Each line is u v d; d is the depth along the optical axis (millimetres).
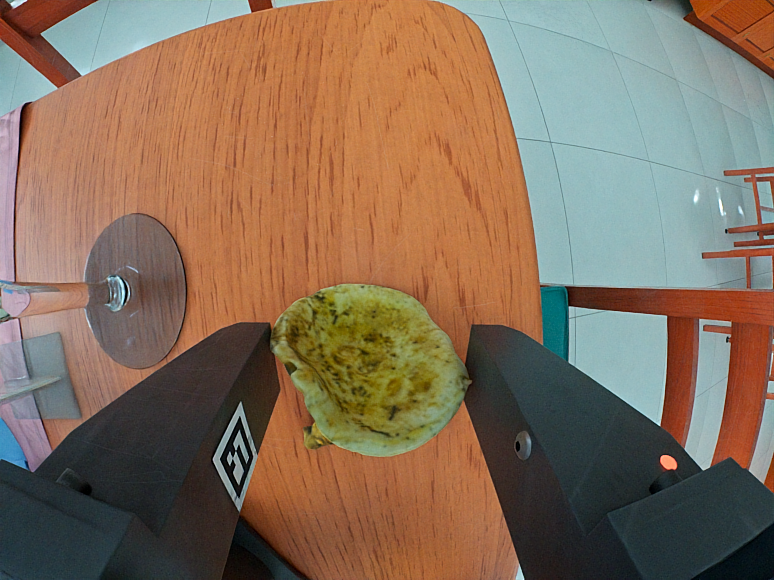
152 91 105
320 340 103
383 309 114
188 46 105
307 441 111
